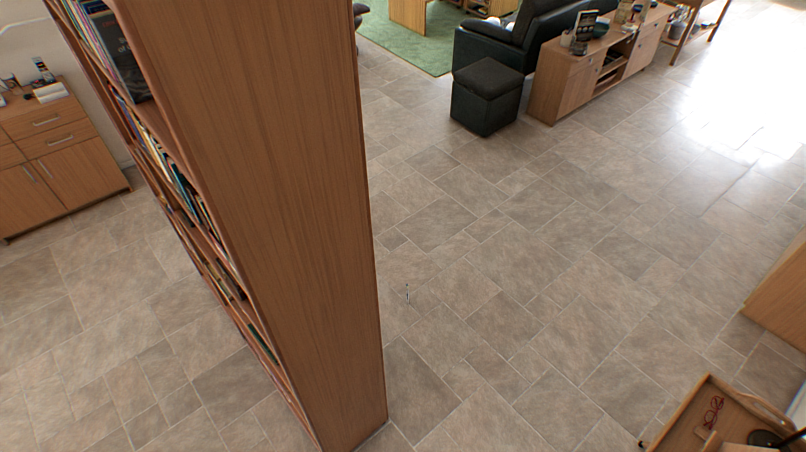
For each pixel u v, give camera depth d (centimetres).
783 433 152.2
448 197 321.8
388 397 223.7
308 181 90.1
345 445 195.9
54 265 278.4
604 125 383.3
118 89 102.6
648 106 403.6
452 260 282.9
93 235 295.4
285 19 67.7
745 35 502.6
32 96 263.4
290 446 208.0
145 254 284.8
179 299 262.1
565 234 298.3
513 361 237.1
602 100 409.9
